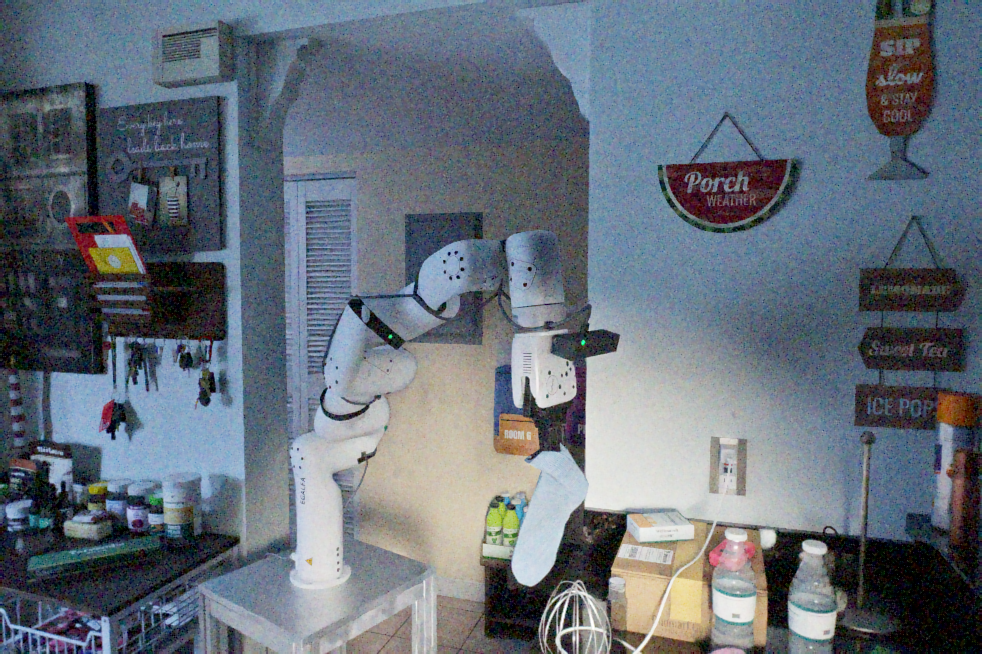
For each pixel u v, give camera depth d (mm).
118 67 1746
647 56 1317
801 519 1275
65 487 1731
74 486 1775
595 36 1348
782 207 1255
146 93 1721
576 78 1423
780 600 1192
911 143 1181
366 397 1244
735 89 1269
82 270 1780
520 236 891
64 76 1809
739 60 1264
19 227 1847
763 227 1268
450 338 3010
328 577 1343
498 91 2099
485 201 2923
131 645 1660
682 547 1177
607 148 1353
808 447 1264
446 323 2993
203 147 1653
